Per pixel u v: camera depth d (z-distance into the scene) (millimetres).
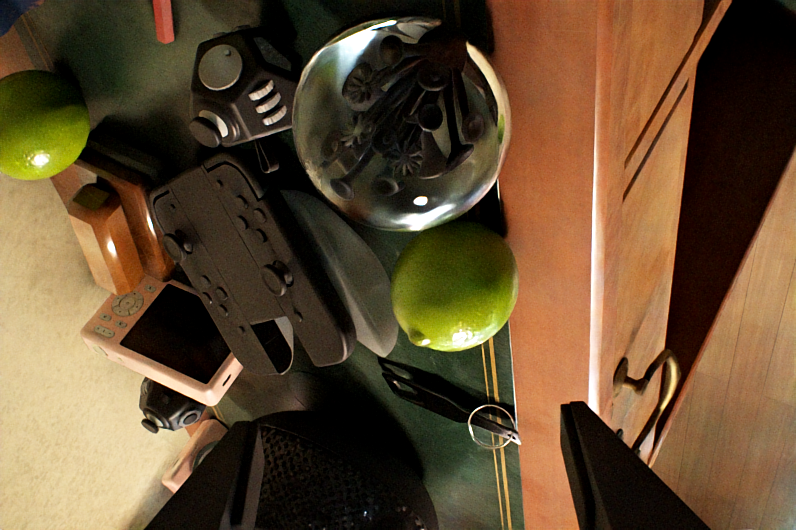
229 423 850
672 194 632
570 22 373
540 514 687
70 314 780
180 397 758
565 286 490
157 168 583
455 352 585
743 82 1165
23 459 786
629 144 507
